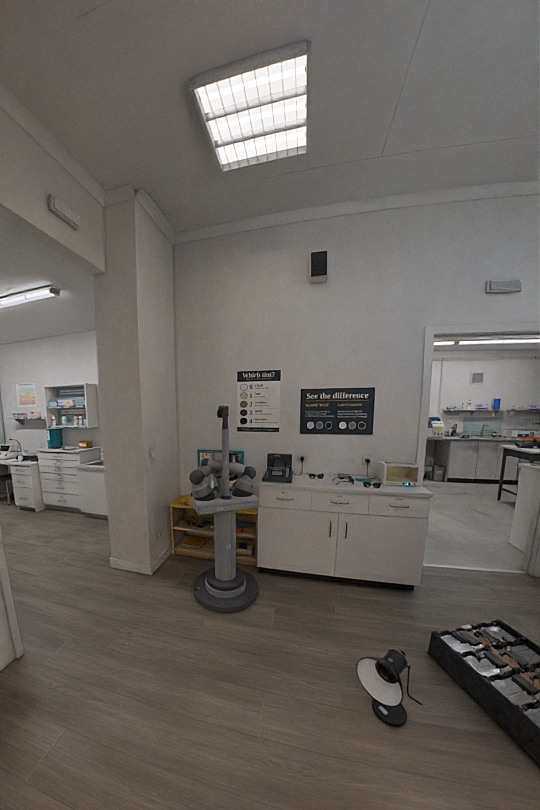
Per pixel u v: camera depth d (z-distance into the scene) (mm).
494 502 4063
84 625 1843
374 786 949
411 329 2235
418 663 1487
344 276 2321
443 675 1397
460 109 1362
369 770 1004
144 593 2202
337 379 2456
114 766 1038
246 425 2748
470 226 2003
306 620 1882
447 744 1066
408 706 1251
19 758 1040
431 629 1730
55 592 2191
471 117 1399
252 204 2234
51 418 4196
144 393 2308
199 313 2726
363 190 2043
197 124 1526
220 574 2143
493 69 1159
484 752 1017
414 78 1230
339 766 1028
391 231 2169
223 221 2455
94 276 2230
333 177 1928
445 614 1854
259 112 1447
